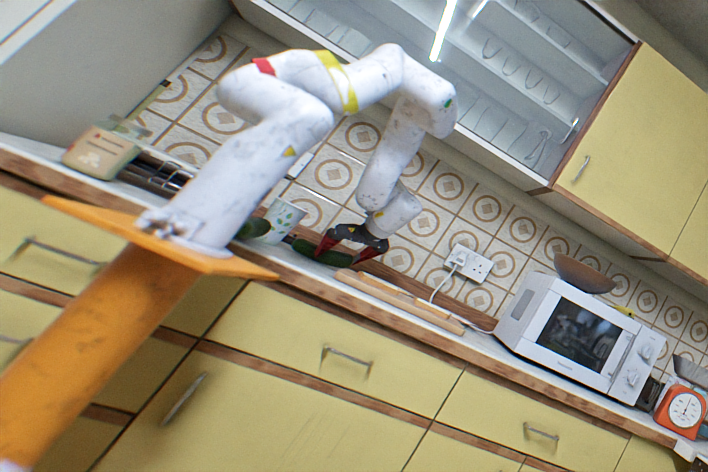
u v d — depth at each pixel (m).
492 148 1.680
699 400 1.799
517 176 1.829
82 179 1.011
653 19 2.342
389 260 1.771
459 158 1.903
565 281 1.839
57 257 1.006
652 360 1.824
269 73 0.957
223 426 1.113
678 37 2.388
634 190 1.914
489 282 1.935
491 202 1.950
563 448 1.483
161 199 1.195
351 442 1.225
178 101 1.518
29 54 1.038
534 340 1.617
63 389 0.780
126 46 1.264
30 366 0.766
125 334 0.816
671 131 2.003
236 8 1.520
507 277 1.969
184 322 1.088
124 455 1.041
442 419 1.326
